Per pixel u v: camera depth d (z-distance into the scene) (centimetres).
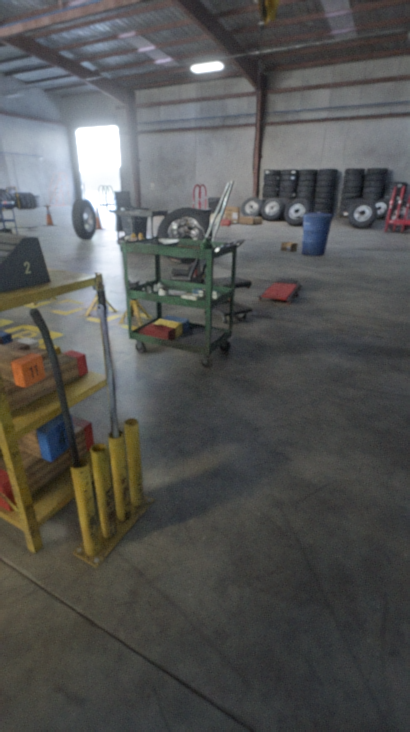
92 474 156.5
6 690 98.4
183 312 405.9
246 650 107.8
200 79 2151.1
